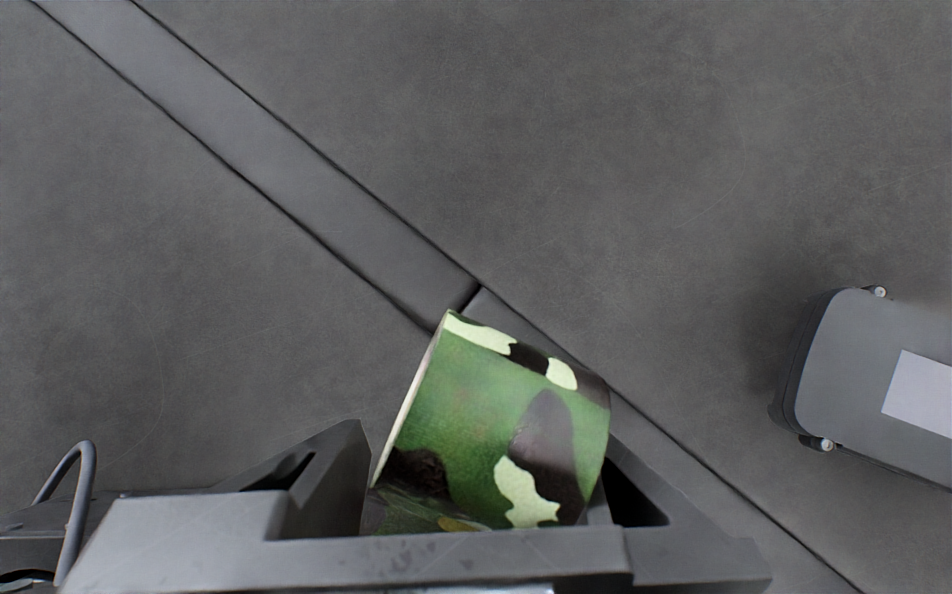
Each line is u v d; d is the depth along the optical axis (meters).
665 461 0.272
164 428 0.283
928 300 0.263
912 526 0.254
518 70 0.289
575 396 0.111
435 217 0.284
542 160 0.283
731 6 0.285
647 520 0.111
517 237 0.280
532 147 0.284
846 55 0.278
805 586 0.262
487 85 0.289
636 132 0.281
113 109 0.303
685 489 0.270
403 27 0.296
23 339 0.293
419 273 0.290
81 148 0.302
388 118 0.291
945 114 0.271
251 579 0.074
